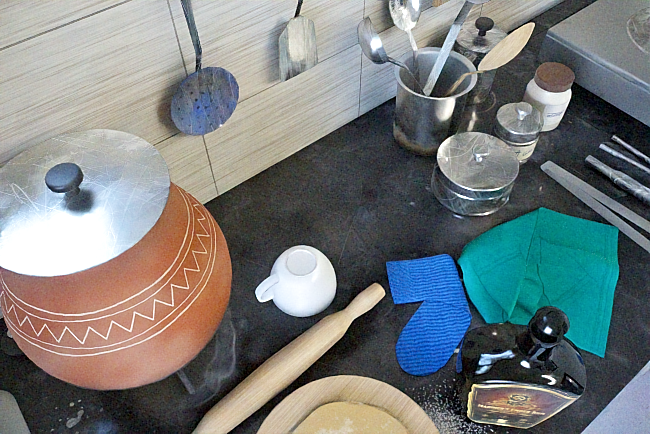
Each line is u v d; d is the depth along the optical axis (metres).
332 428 0.621
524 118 0.880
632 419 1.487
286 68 0.764
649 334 0.733
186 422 0.669
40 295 0.491
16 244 0.468
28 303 0.500
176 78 0.690
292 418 0.636
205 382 0.700
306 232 0.842
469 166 0.832
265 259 0.813
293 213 0.865
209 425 0.637
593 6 1.035
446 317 0.746
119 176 0.512
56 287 0.488
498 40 0.929
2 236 0.474
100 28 0.586
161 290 0.521
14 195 0.500
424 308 0.755
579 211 0.861
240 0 0.677
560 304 0.756
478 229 0.842
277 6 0.719
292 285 0.717
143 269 0.505
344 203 0.876
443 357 0.712
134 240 0.472
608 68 0.938
